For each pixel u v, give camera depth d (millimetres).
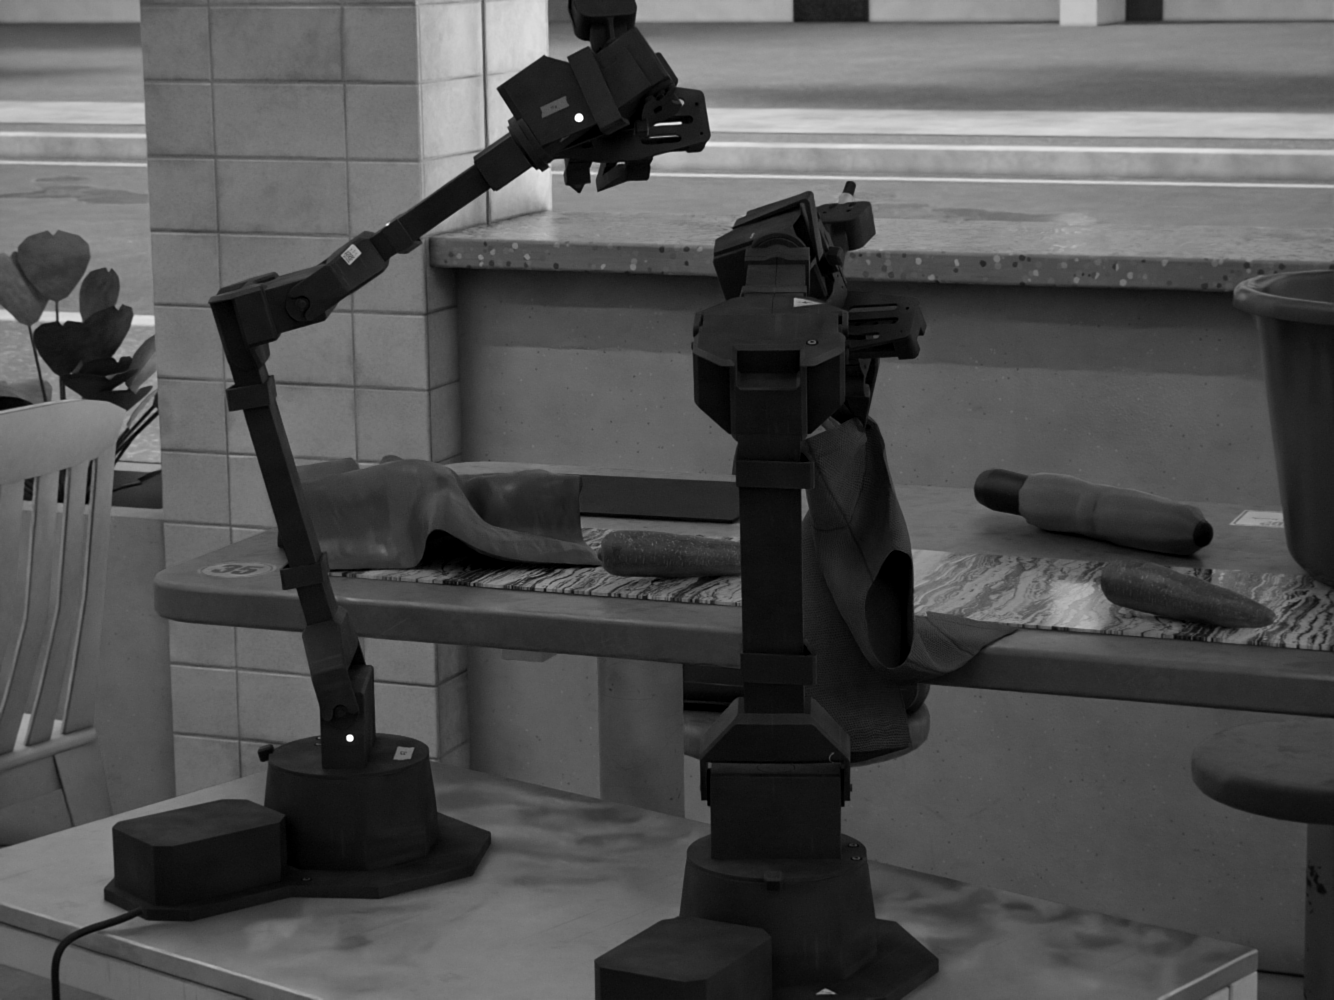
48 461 3243
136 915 2258
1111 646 2438
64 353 4508
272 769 2378
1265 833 3902
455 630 2624
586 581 2690
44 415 3209
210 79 4180
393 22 4060
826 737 2088
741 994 2012
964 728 4033
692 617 2562
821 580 2461
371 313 4149
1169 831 3950
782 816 2113
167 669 4397
